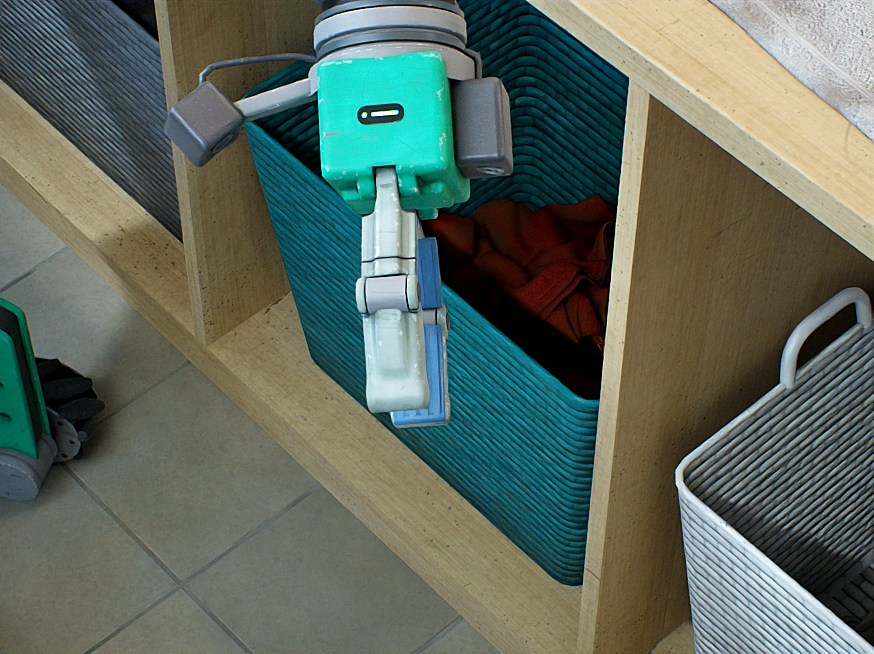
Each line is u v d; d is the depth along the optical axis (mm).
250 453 2337
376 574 2250
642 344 1711
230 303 2302
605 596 1956
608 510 1851
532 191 2408
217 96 996
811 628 1772
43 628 2213
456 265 2234
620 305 1663
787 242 1781
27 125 2502
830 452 1989
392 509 2201
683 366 1785
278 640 2205
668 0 1470
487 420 2031
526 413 1951
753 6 1459
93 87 2308
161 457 2334
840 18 1454
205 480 2317
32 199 2505
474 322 1918
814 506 2024
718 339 1800
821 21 1451
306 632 2211
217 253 2235
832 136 1399
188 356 2402
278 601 2232
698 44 1446
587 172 2324
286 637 2207
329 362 2264
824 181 1377
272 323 2337
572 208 2269
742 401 1908
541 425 1942
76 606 2228
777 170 1399
